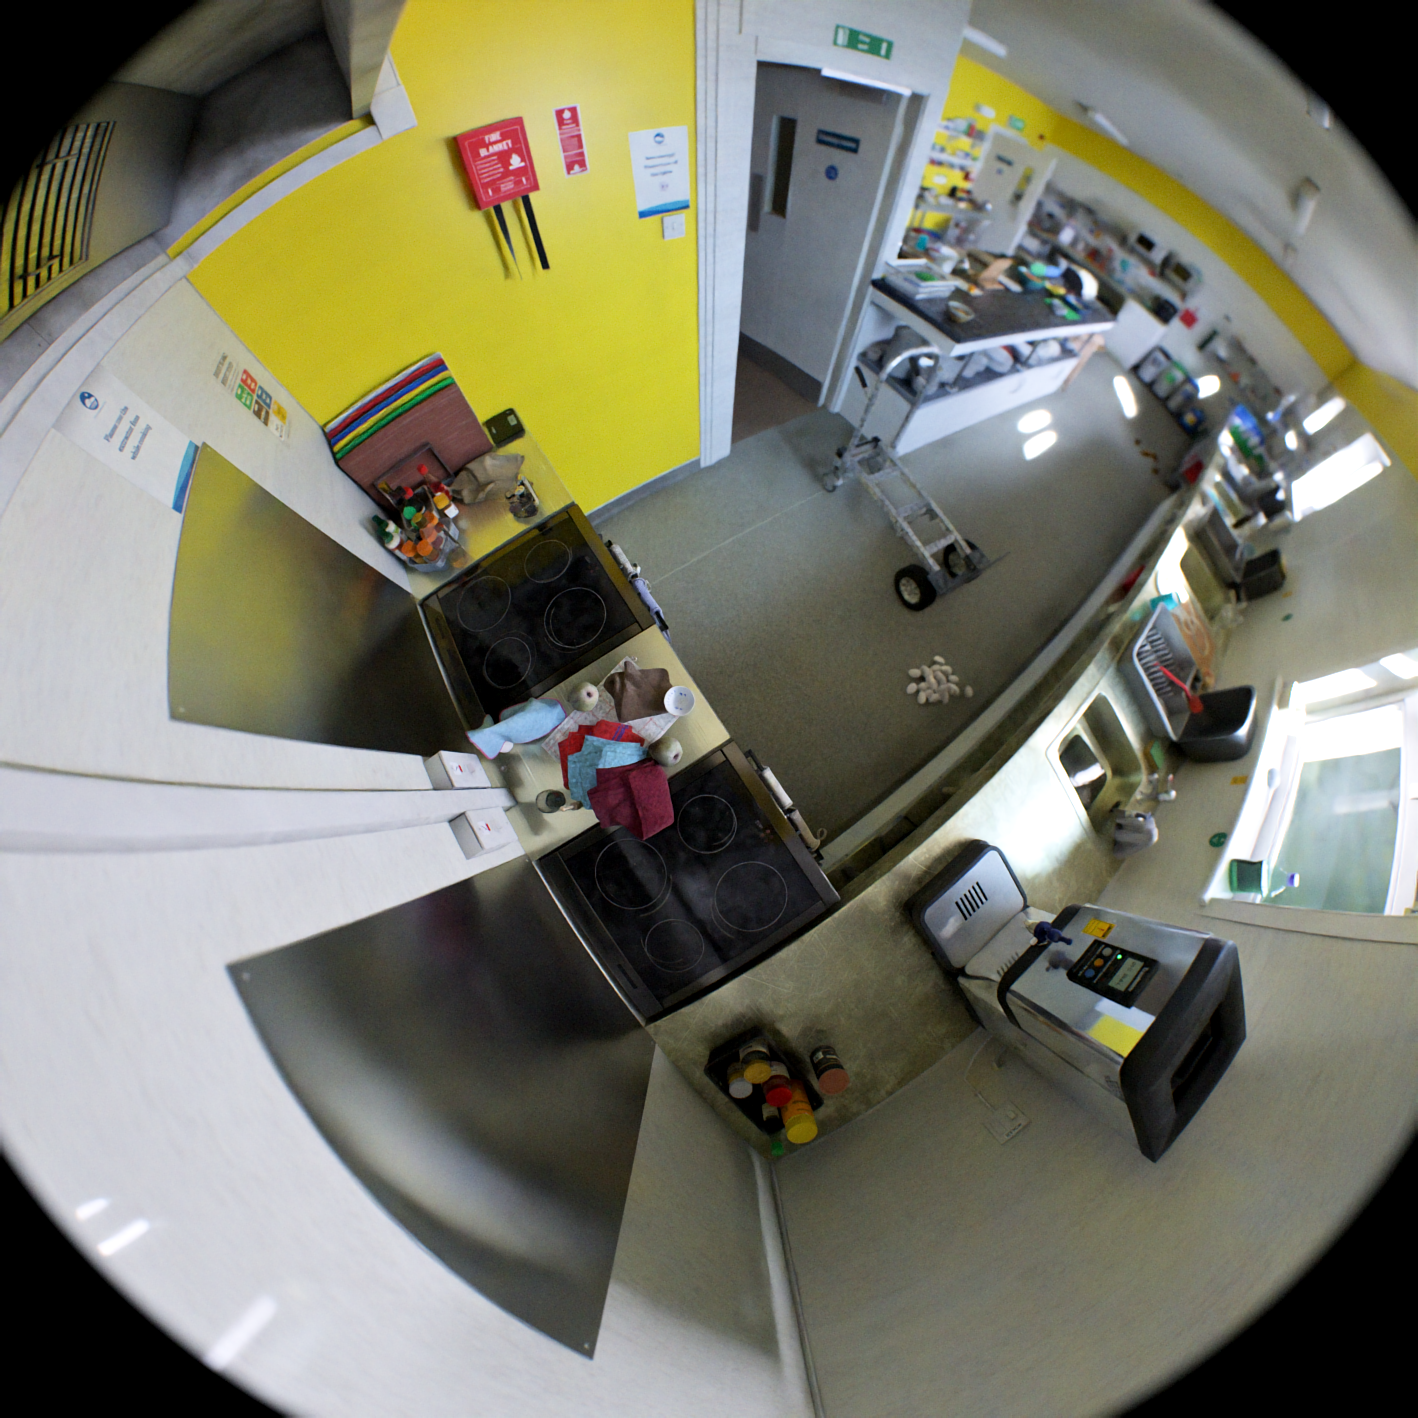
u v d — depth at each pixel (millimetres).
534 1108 370
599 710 987
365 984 308
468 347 953
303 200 290
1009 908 786
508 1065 401
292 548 560
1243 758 666
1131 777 971
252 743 339
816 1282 278
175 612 263
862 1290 226
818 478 2244
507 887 731
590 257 888
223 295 328
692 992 832
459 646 1044
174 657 249
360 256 511
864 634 2001
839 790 1816
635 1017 798
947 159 1993
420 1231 120
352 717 566
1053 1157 307
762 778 1156
